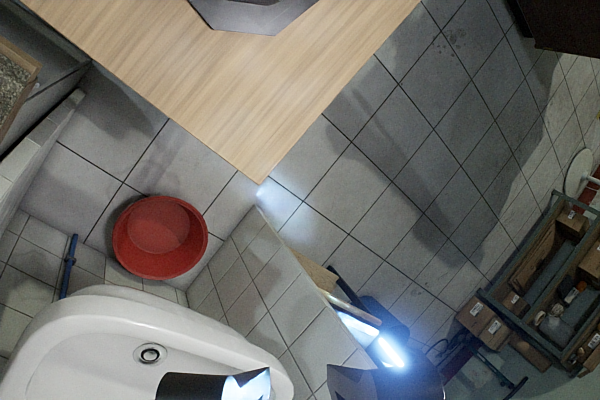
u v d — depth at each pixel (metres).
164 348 0.659
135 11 0.408
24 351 0.403
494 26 1.519
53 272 0.945
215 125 0.508
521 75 1.711
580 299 2.154
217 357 0.535
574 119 2.078
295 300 0.975
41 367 0.508
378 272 1.832
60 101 0.817
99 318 0.431
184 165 1.232
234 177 1.324
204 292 1.321
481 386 2.342
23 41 0.520
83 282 1.016
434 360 2.499
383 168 1.577
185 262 1.285
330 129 1.400
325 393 0.752
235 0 0.431
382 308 1.767
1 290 0.736
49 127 0.592
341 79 0.555
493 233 2.135
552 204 2.342
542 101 1.862
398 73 1.419
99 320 0.432
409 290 2.002
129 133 1.117
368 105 1.424
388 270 1.857
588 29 1.196
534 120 1.892
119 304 0.468
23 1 0.348
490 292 2.259
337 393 0.142
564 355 1.720
